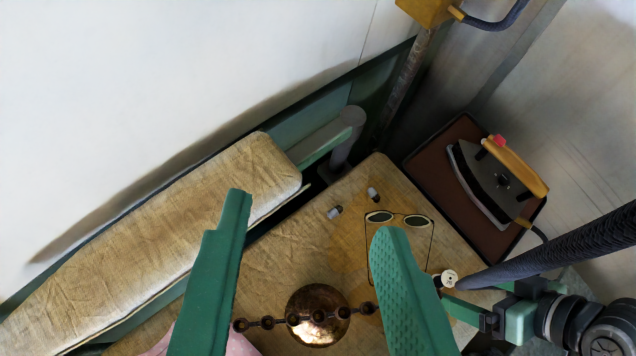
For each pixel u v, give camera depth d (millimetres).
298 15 405
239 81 431
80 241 426
